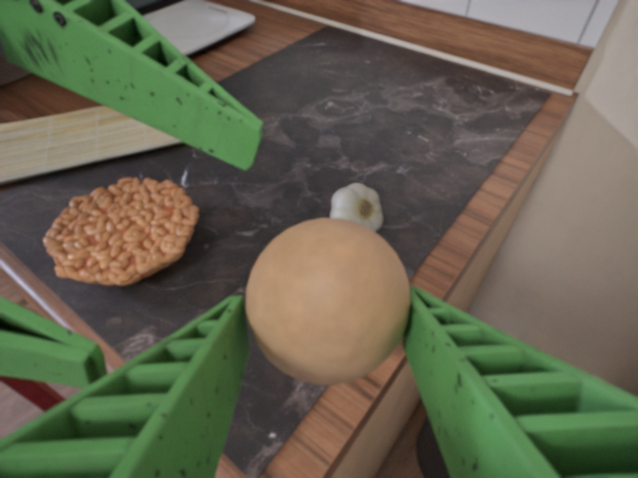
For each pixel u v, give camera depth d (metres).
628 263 0.645
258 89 0.543
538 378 0.061
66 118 0.477
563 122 0.554
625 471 0.051
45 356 0.069
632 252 0.631
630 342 0.731
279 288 0.084
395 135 0.472
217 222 0.376
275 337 0.088
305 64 0.593
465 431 0.063
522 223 0.721
